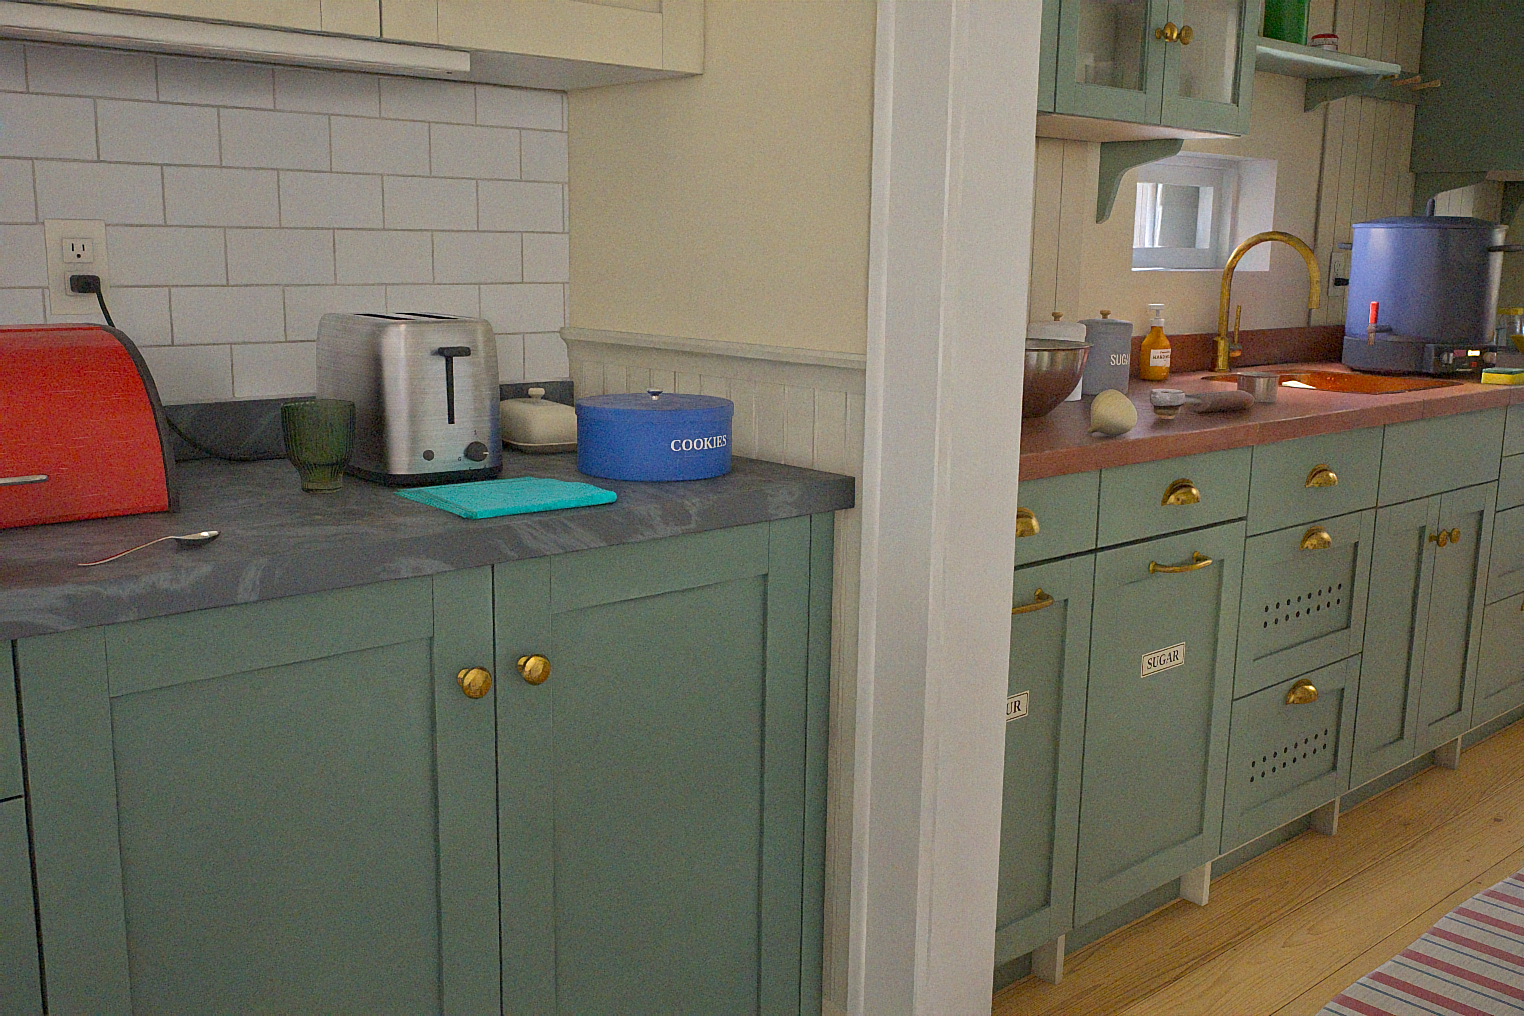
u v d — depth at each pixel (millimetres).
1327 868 2840
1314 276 3195
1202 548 2436
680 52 1889
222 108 1824
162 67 1769
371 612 1414
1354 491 2779
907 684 1747
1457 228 3247
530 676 1515
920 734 1740
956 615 1729
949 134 1603
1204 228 3654
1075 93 2445
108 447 1457
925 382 1670
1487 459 3186
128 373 1508
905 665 1746
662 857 1732
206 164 1822
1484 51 3836
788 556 1786
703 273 1974
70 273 1727
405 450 1655
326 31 1570
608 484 1711
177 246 1813
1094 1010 2299
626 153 2072
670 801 1727
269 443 1919
